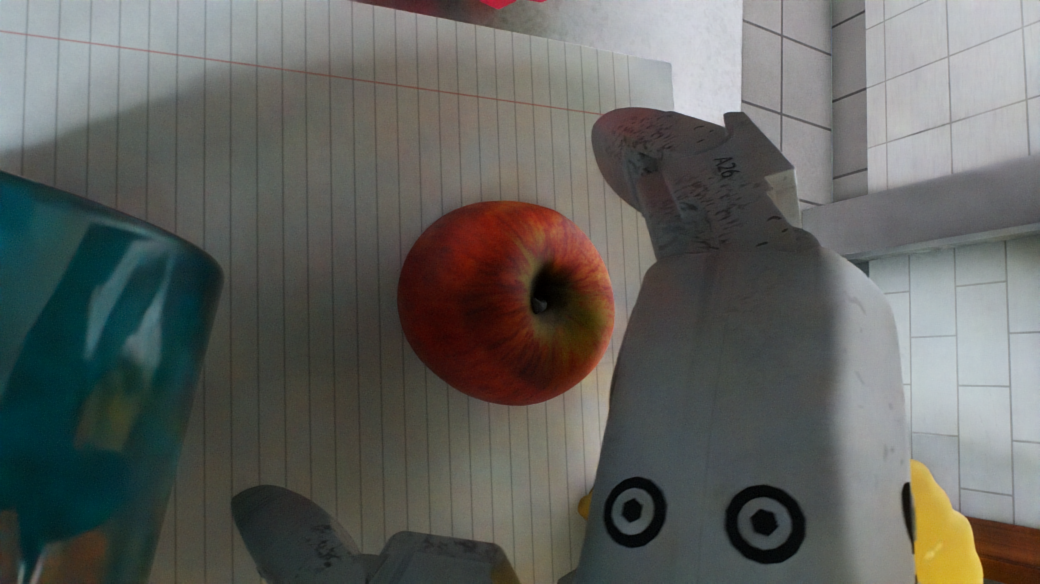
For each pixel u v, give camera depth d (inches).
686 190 5.23
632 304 12.17
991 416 52.37
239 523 5.57
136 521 5.72
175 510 8.67
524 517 10.84
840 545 2.84
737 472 3.12
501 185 11.22
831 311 3.58
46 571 4.89
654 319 3.99
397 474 10.00
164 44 9.13
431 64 10.87
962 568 7.71
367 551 9.70
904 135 61.70
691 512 3.11
